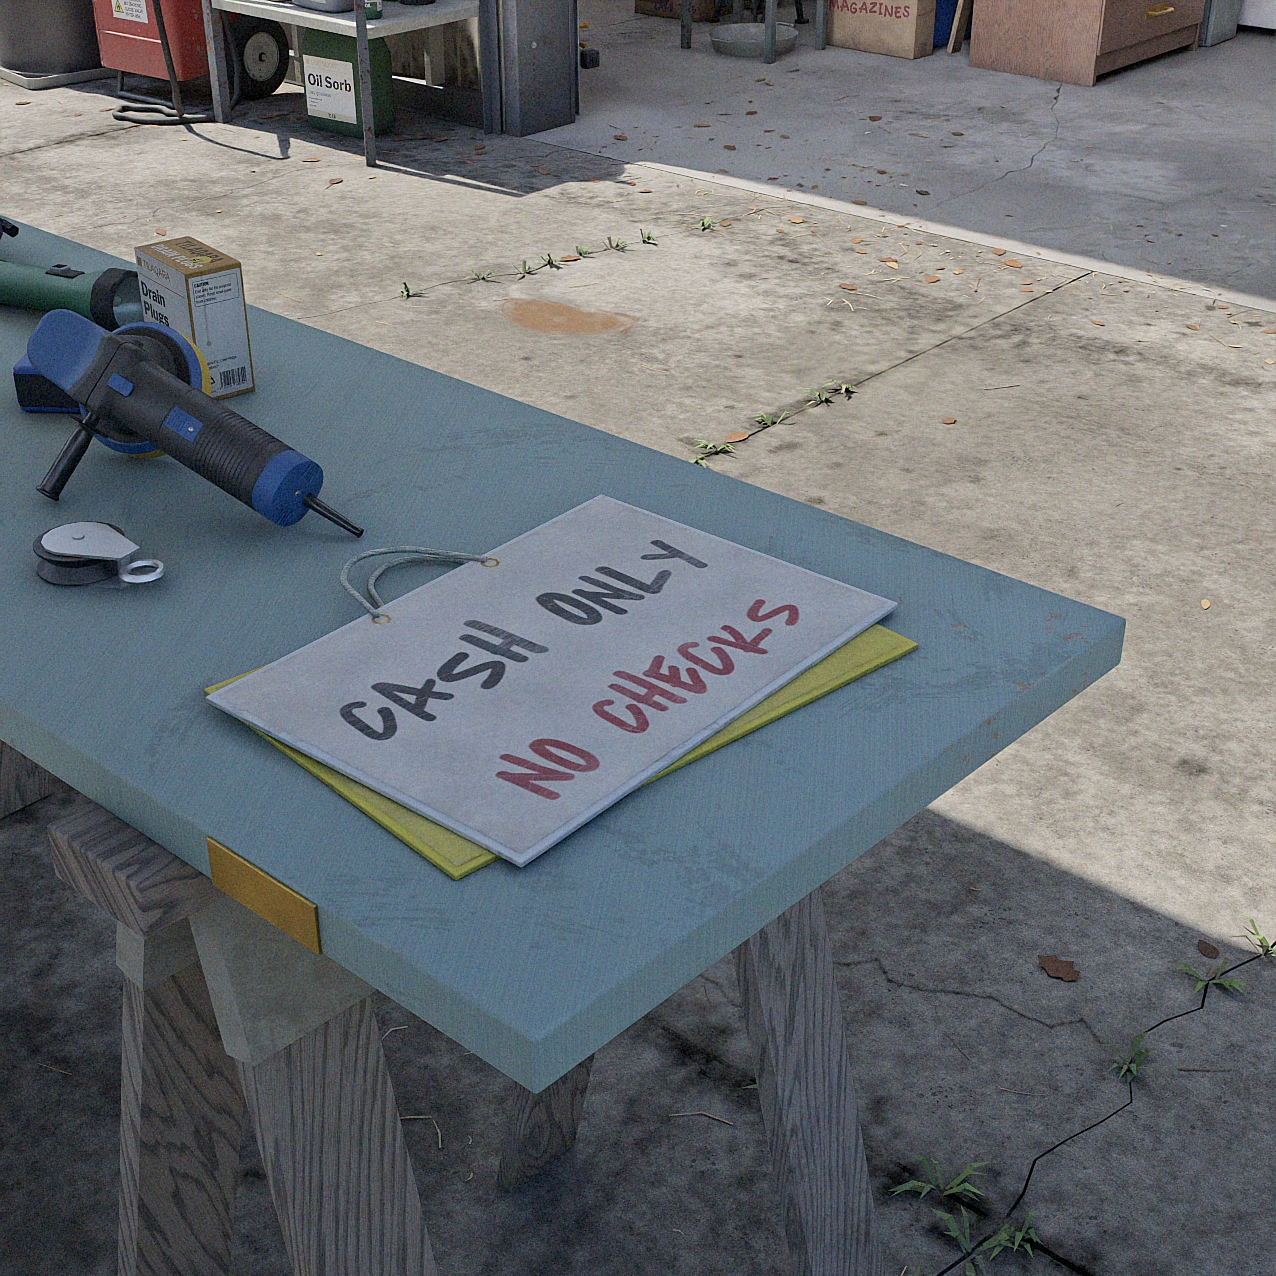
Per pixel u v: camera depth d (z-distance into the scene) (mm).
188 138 5353
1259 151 5204
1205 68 6112
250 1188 1825
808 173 5019
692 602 1189
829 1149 1523
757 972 1426
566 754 1036
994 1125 1898
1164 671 2697
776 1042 1454
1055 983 2092
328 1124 1136
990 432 3467
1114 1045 2002
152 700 1106
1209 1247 1758
